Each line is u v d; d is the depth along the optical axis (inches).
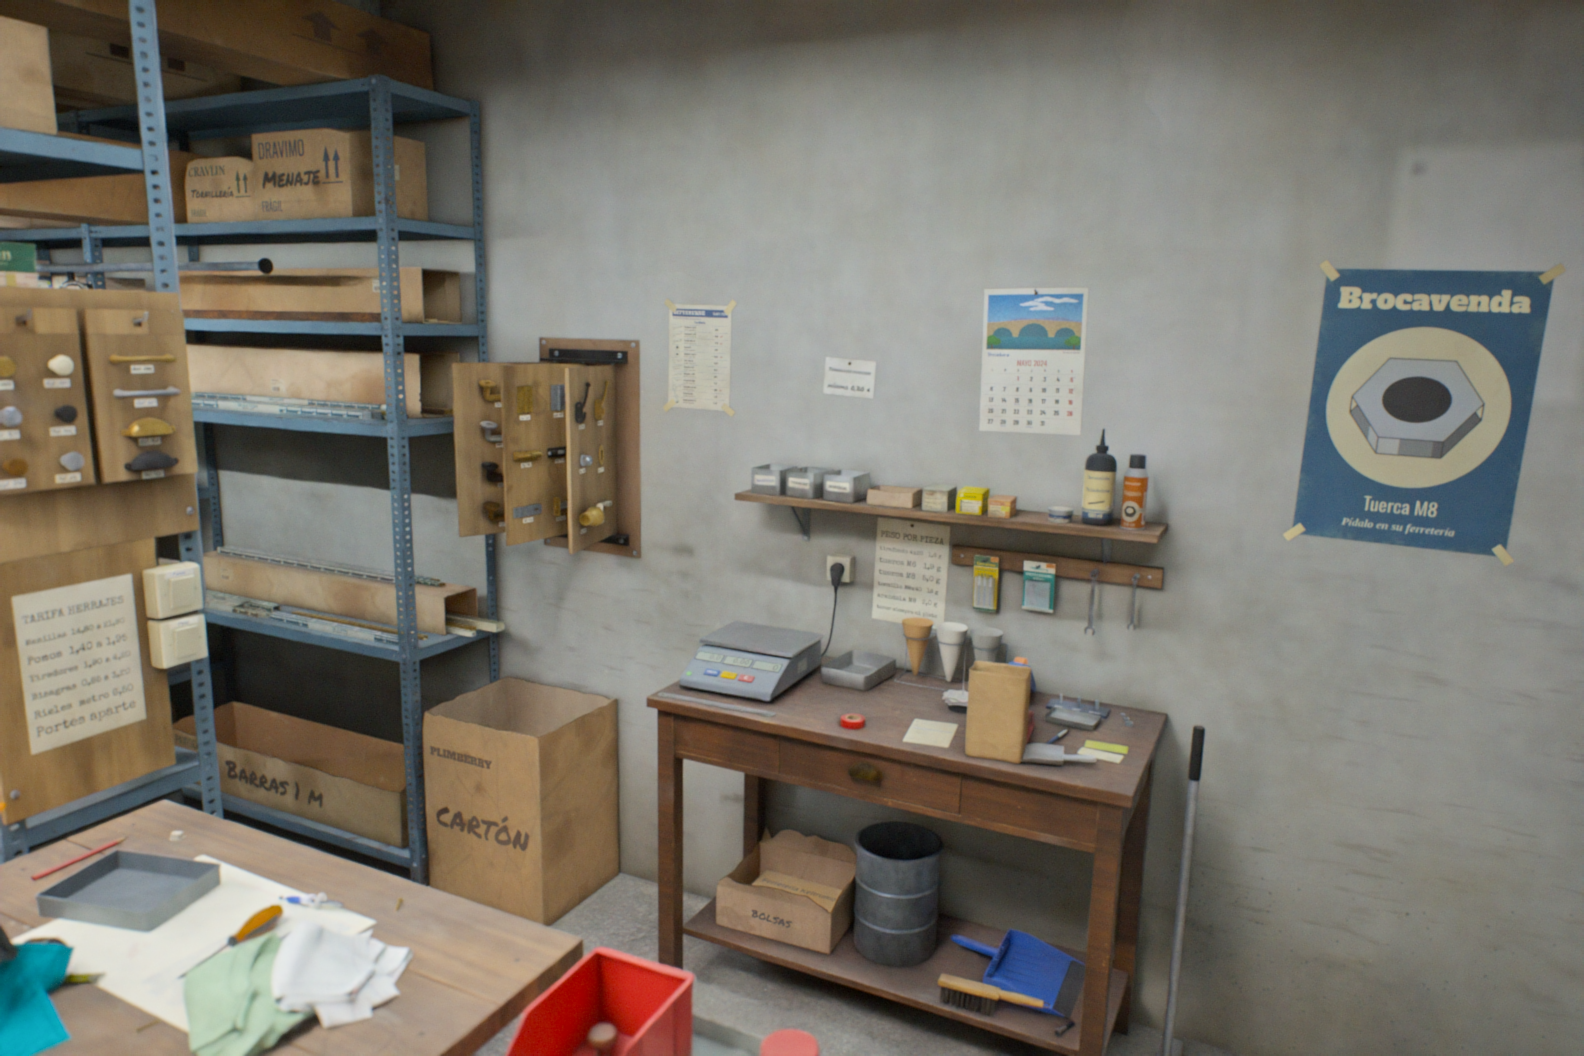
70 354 70.27
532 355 132.33
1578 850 90.99
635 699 133.97
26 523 69.92
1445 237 88.09
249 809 147.59
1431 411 90.51
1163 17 94.75
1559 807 91.12
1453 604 92.17
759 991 115.47
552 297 129.52
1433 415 90.49
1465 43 85.36
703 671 107.98
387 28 122.27
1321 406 94.17
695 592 127.22
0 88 70.91
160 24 98.80
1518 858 93.13
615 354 126.55
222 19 104.24
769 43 111.71
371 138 123.89
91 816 76.38
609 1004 57.63
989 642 107.01
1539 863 92.47
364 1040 53.42
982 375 107.32
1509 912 94.13
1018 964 109.11
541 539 136.53
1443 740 94.23
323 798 142.01
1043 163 101.37
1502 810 93.07
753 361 118.69
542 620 138.69
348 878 68.82
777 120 112.72
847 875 120.20
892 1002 114.07
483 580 142.16
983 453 108.65
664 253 121.52
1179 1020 109.19
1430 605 92.94
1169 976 108.90
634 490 128.56
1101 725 100.81
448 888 132.02
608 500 126.64
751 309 117.74
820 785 99.68
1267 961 104.24
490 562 141.08
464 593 141.05
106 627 75.32
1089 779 88.51
